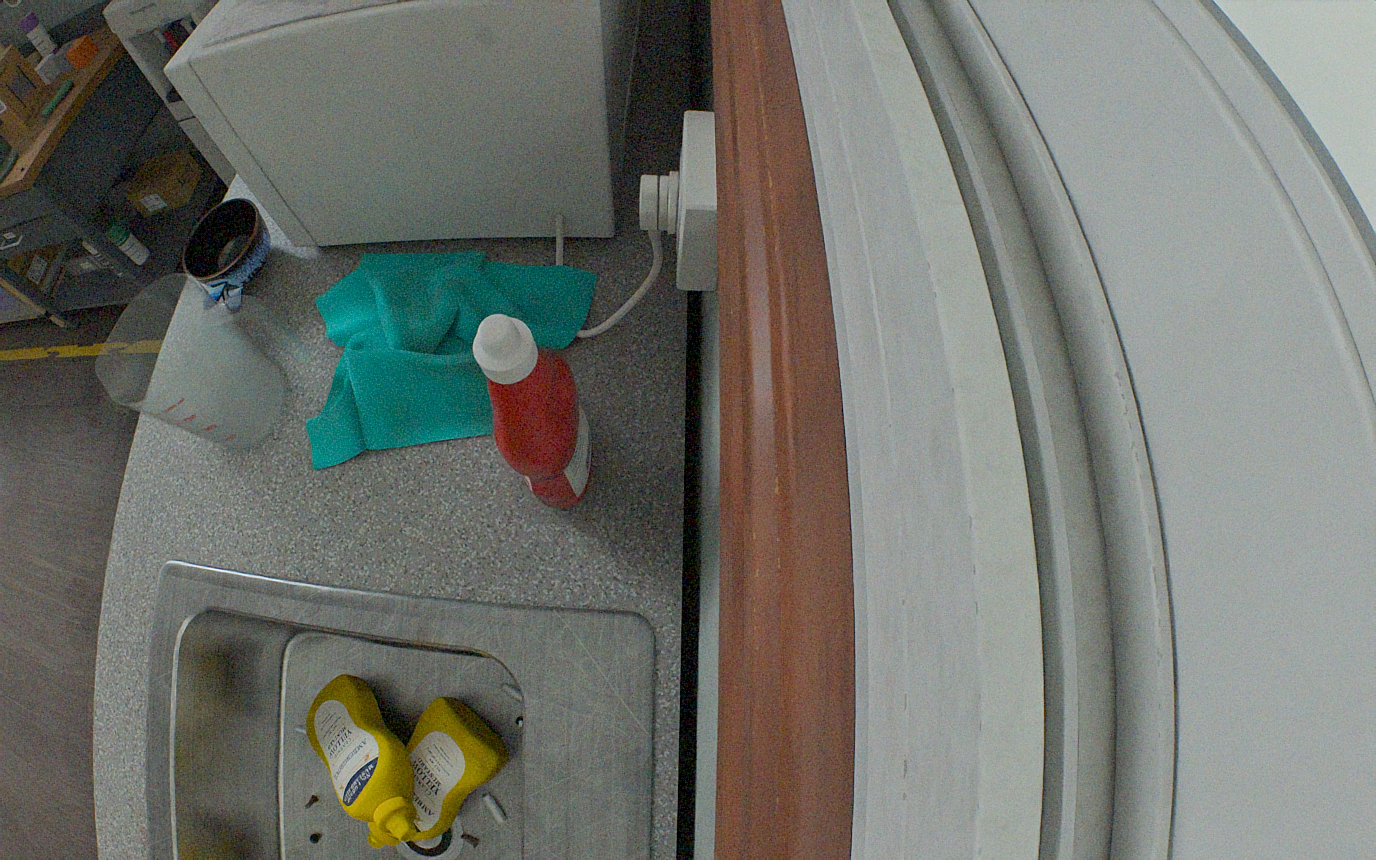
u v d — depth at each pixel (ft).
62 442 4.375
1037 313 0.337
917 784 0.228
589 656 1.359
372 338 1.562
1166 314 0.254
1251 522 0.191
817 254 0.413
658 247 1.304
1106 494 0.285
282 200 1.469
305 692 1.755
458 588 1.406
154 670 1.227
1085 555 0.282
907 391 0.284
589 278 1.724
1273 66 0.164
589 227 1.684
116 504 4.211
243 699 1.529
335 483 1.481
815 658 0.316
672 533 1.483
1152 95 0.237
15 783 2.959
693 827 1.291
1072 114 0.317
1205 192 0.213
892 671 0.277
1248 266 0.191
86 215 3.338
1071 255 0.317
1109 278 0.302
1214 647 0.203
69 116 2.779
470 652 1.850
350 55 1.023
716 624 1.047
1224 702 0.188
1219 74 0.192
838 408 0.371
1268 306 0.181
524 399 0.967
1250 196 0.183
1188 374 0.239
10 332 4.832
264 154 1.269
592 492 1.510
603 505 1.500
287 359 1.606
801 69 0.494
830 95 0.408
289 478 1.477
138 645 1.256
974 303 0.250
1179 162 0.228
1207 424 0.225
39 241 3.246
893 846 0.238
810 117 0.468
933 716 0.225
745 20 0.568
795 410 0.369
